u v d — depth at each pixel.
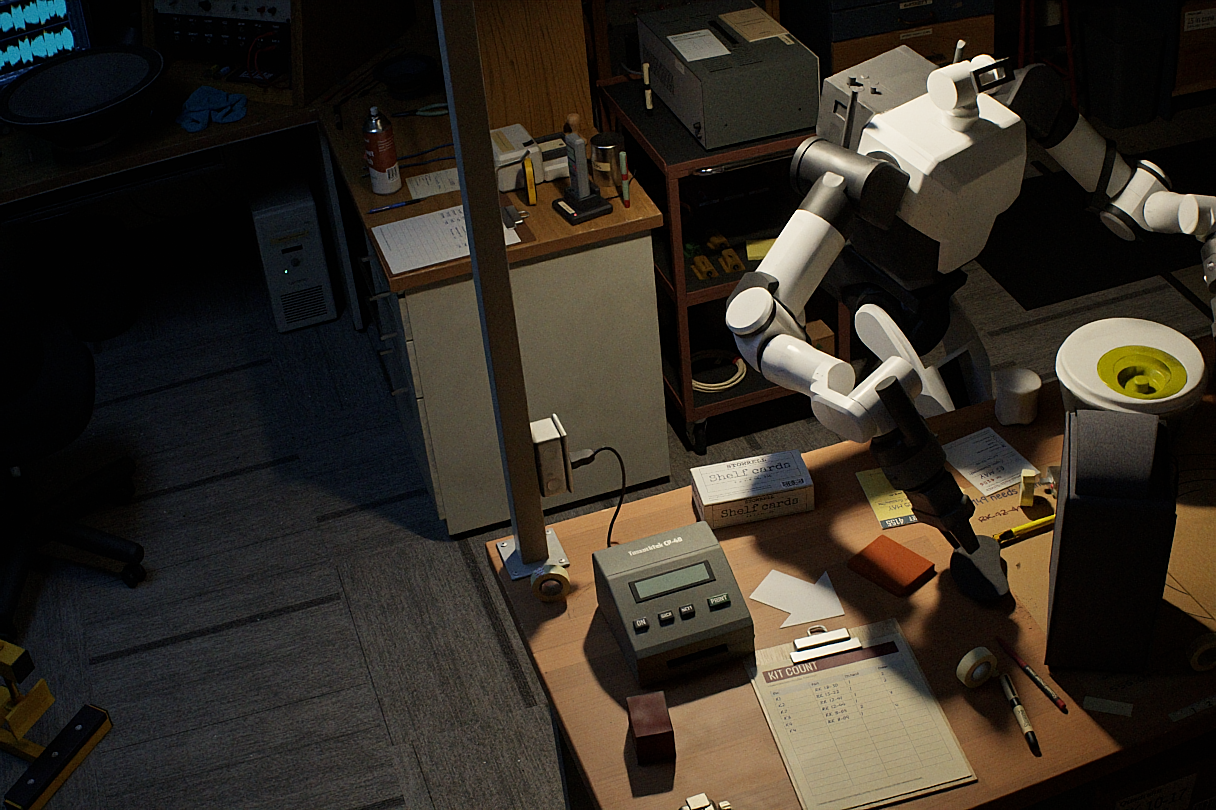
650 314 3.626
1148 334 2.501
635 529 2.464
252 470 4.102
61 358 3.699
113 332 4.678
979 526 2.396
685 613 2.192
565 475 2.340
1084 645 2.102
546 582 2.385
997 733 2.062
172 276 4.948
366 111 4.037
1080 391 2.416
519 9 3.611
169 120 4.130
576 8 3.654
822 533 2.418
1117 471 1.964
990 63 2.481
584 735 2.132
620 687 2.199
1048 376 4.133
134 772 3.277
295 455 4.139
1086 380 2.417
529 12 3.623
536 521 2.375
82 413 3.539
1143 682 2.102
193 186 5.009
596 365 3.655
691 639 2.178
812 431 4.034
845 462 2.549
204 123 4.048
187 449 4.200
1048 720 2.069
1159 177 2.695
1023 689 2.120
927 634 2.225
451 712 3.365
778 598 2.312
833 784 2.017
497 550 2.452
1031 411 2.562
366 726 3.349
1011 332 4.308
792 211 3.981
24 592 3.778
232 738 3.344
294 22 4.018
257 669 3.511
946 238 2.560
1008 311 4.390
